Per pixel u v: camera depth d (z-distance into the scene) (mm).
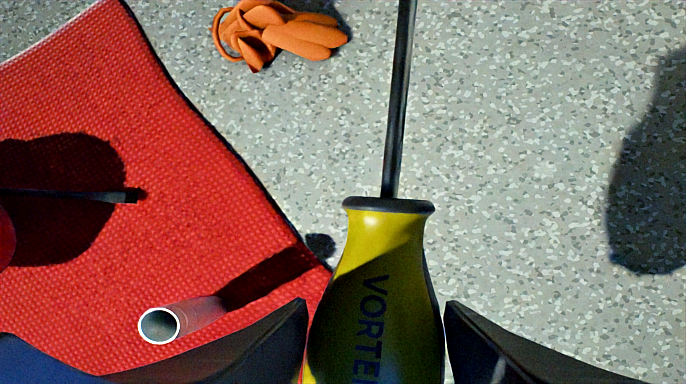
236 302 260
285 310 122
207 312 234
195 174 271
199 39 280
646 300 228
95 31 290
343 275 134
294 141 264
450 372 240
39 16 300
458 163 248
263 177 265
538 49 247
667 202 230
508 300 238
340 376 126
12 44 301
